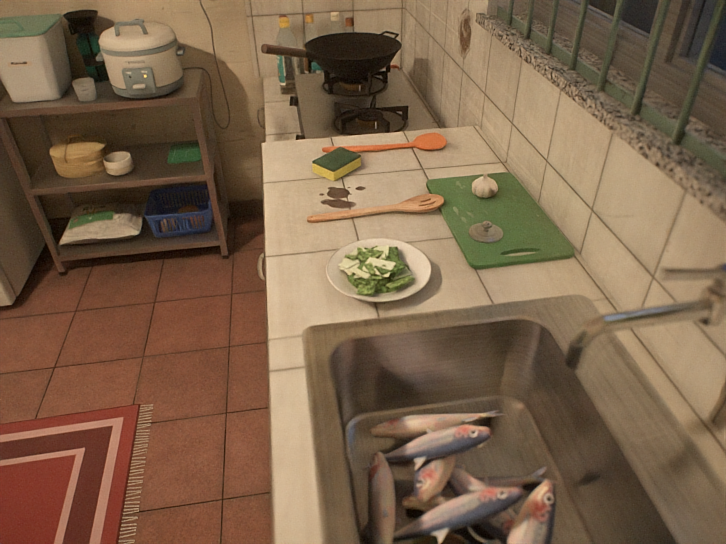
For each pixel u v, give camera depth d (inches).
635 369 33.05
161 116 93.67
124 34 73.78
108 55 74.54
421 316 36.99
